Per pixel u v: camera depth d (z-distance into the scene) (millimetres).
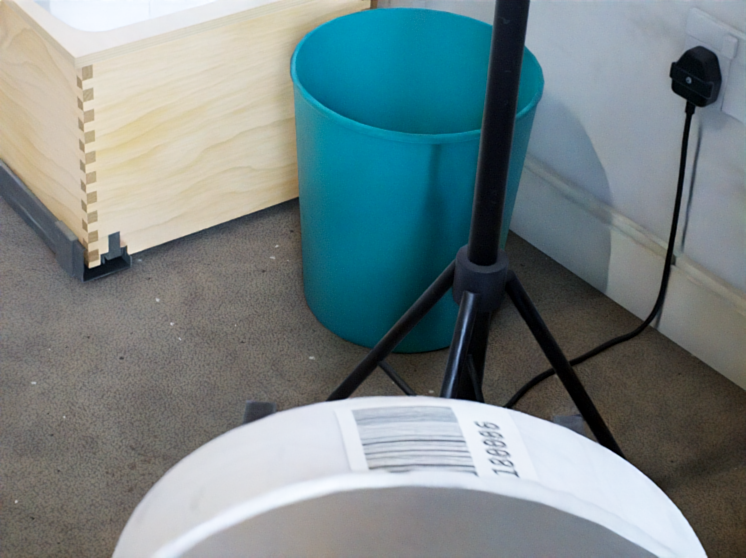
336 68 1936
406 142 1748
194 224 2045
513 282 1513
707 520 1761
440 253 1843
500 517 171
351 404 226
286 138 2059
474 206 1466
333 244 1867
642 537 180
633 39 1883
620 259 1994
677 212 1896
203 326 1946
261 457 216
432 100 1987
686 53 1790
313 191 1854
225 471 216
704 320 1928
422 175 1774
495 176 1439
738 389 1919
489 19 2042
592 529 175
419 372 1909
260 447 219
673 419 1875
